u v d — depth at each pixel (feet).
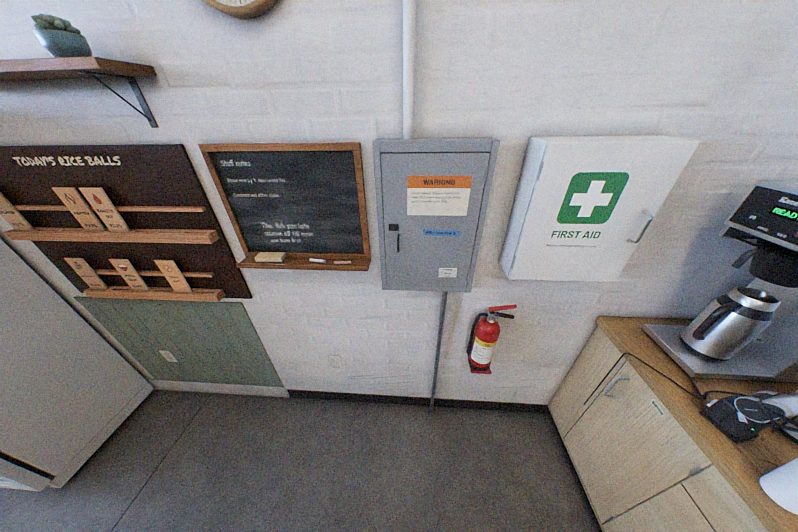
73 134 2.785
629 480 3.200
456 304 3.803
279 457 4.748
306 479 4.458
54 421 4.232
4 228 3.593
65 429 4.370
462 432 5.060
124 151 2.806
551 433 5.017
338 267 3.223
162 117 2.623
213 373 5.389
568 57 2.135
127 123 2.680
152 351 5.075
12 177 3.083
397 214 2.711
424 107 2.410
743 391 2.711
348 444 4.913
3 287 3.672
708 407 2.499
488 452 4.760
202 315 4.340
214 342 4.755
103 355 4.883
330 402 5.623
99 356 4.821
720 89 2.182
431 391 5.208
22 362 3.869
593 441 3.842
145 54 2.330
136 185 3.027
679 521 2.599
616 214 2.424
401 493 4.275
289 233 3.277
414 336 4.280
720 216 2.791
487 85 2.281
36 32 1.971
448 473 4.497
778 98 2.189
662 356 3.102
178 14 2.156
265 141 2.685
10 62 2.000
